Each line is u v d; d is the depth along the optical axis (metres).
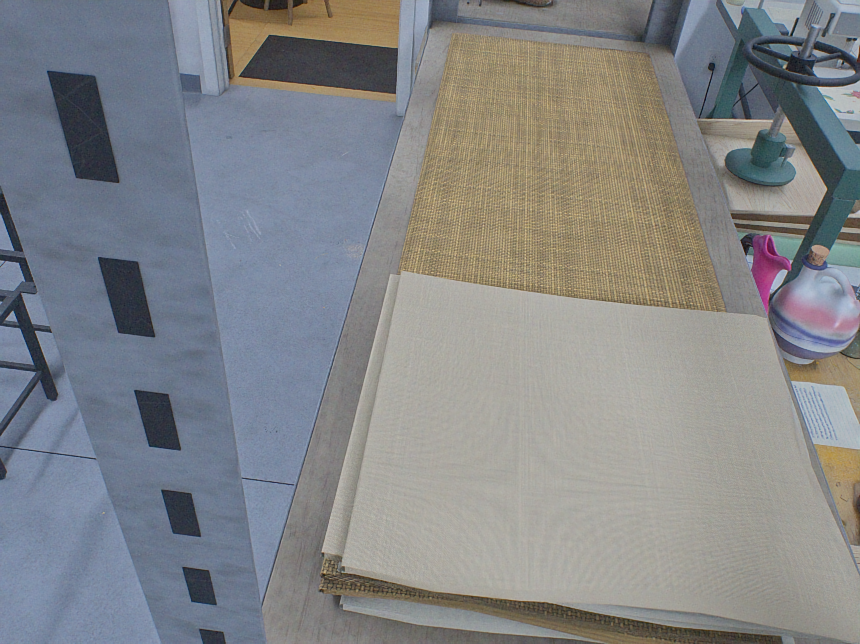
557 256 0.650
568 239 0.671
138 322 0.160
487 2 1.140
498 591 0.367
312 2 5.171
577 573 0.375
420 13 3.619
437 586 0.367
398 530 0.384
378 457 0.415
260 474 2.188
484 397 0.461
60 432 2.256
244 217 3.168
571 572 0.375
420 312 0.514
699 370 0.493
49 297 0.159
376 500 0.395
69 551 1.965
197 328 0.160
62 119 0.130
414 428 0.435
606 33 1.081
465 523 0.392
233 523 0.207
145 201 0.140
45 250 0.151
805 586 0.375
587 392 0.472
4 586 1.882
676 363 0.498
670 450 0.436
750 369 0.496
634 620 0.383
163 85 0.125
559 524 0.395
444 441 0.431
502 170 0.756
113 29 0.119
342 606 0.401
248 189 3.334
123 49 0.121
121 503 0.207
